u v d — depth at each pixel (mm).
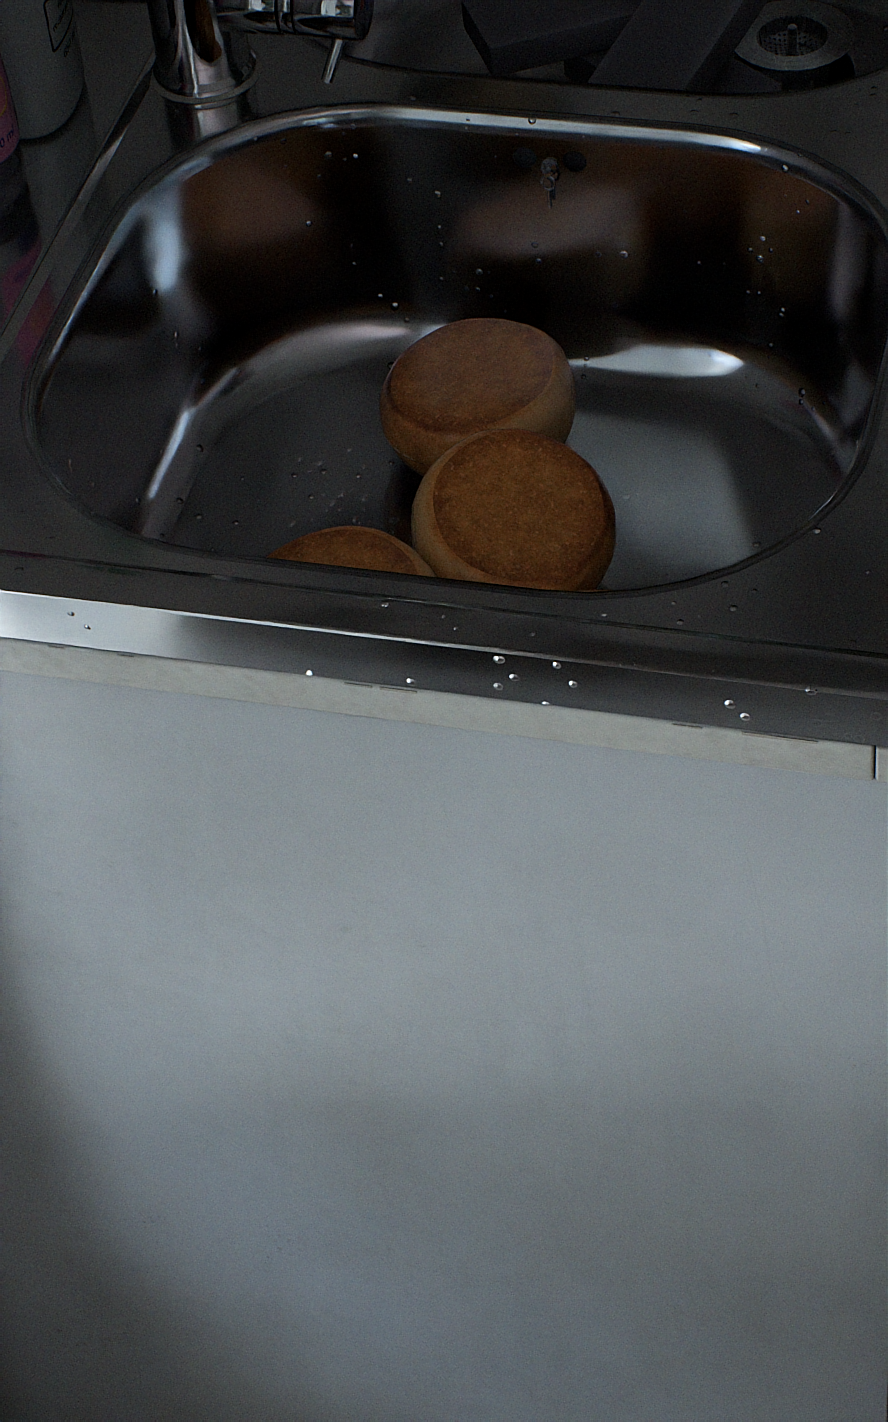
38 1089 1675
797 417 1645
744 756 1343
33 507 1425
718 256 1633
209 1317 1803
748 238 1617
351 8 1586
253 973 1554
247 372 1695
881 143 1570
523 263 1669
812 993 1460
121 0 1703
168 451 1651
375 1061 1583
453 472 1546
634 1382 1743
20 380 1489
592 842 1420
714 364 1673
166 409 1652
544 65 1901
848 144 1571
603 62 1799
